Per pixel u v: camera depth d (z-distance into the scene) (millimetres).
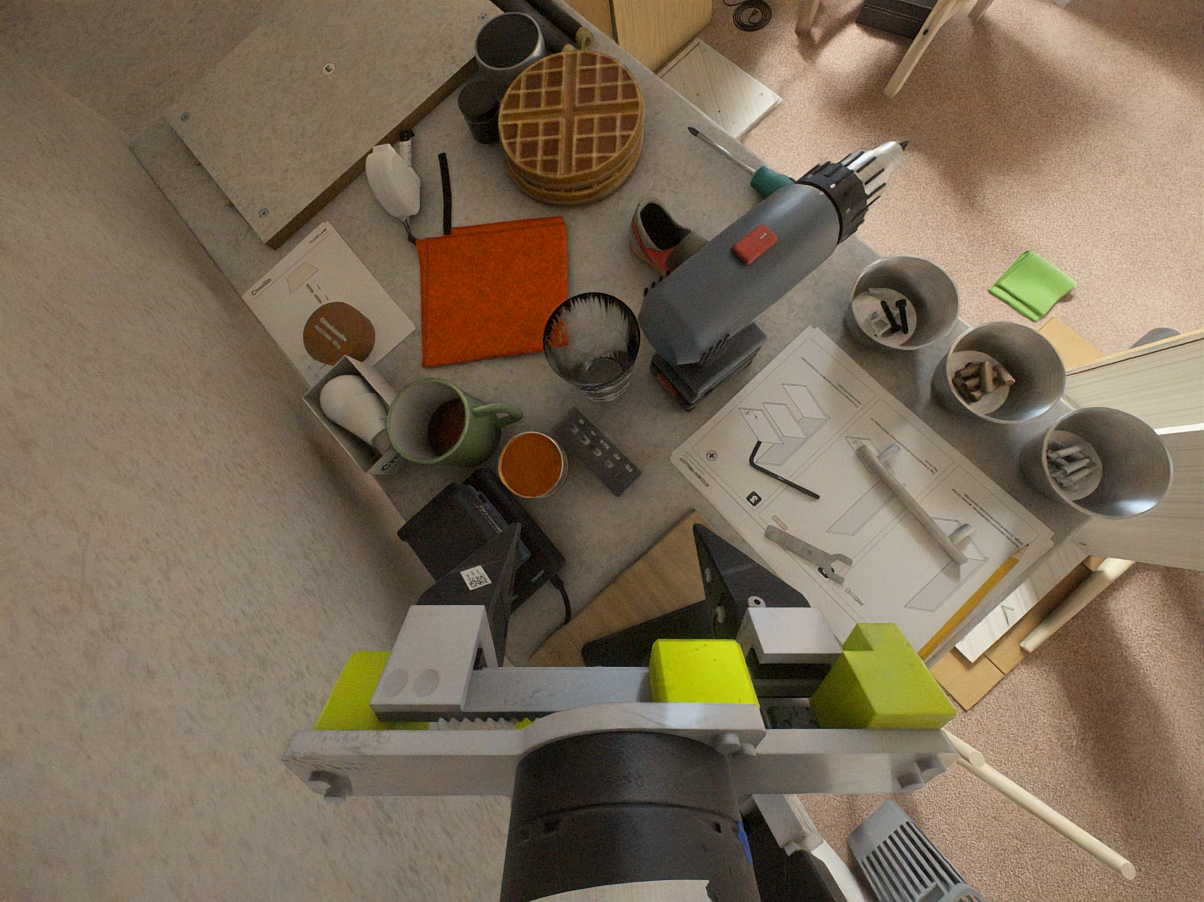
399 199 467
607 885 67
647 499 422
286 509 367
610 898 66
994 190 1134
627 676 107
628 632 381
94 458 264
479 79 530
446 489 346
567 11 529
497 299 469
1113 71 1142
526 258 472
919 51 1084
